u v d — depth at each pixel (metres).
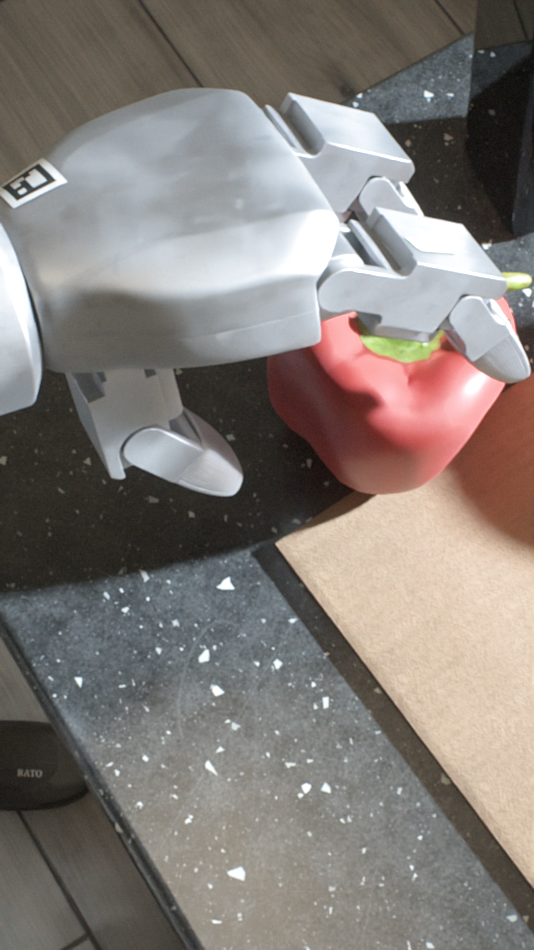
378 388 0.593
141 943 1.502
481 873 0.605
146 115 0.517
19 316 0.477
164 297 0.479
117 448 0.547
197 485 0.576
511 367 0.556
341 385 0.594
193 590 0.646
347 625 0.635
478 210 0.699
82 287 0.481
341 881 0.606
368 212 0.565
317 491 0.658
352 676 0.632
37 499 0.661
